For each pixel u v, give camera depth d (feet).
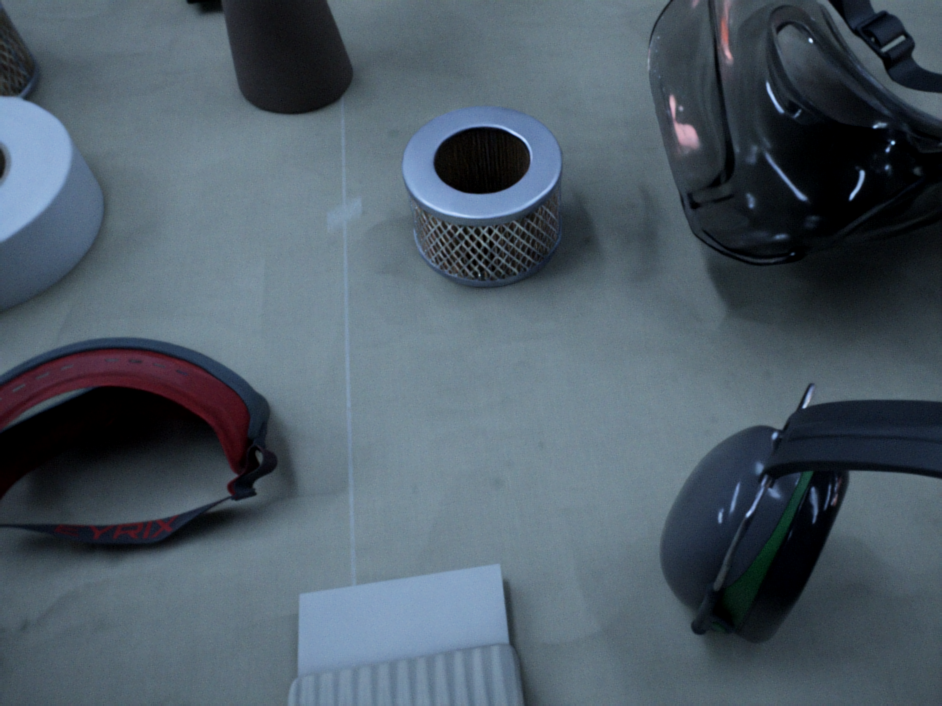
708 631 1.501
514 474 1.667
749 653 1.481
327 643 1.435
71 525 1.566
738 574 1.248
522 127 1.903
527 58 2.399
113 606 1.508
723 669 1.465
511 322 1.876
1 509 1.609
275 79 2.169
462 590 1.490
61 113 2.235
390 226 2.030
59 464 1.663
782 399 1.775
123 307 1.880
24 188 1.842
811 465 1.086
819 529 1.234
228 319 1.867
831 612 1.523
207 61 2.365
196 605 1.512
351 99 2.287
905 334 1.874
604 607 1.522
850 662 1.475
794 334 1.869
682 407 1.760
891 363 1.830
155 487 1.638
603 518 1.618
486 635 1.447
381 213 2.053
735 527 1.245
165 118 2.230
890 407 1.064
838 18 2.529
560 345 1.843
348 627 1.450
